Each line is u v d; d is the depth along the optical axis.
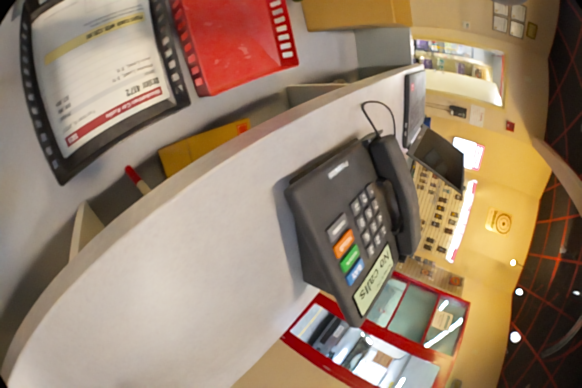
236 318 0.217
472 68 2.968
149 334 0.130
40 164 0.153
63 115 0.164
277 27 0.404
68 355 0.061
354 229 0.235
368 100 0.309
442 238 3.345
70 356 0.062
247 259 0.204
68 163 0.199
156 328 0.135
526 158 2.105
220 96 0.397
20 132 0.100
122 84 0.231
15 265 0.106
